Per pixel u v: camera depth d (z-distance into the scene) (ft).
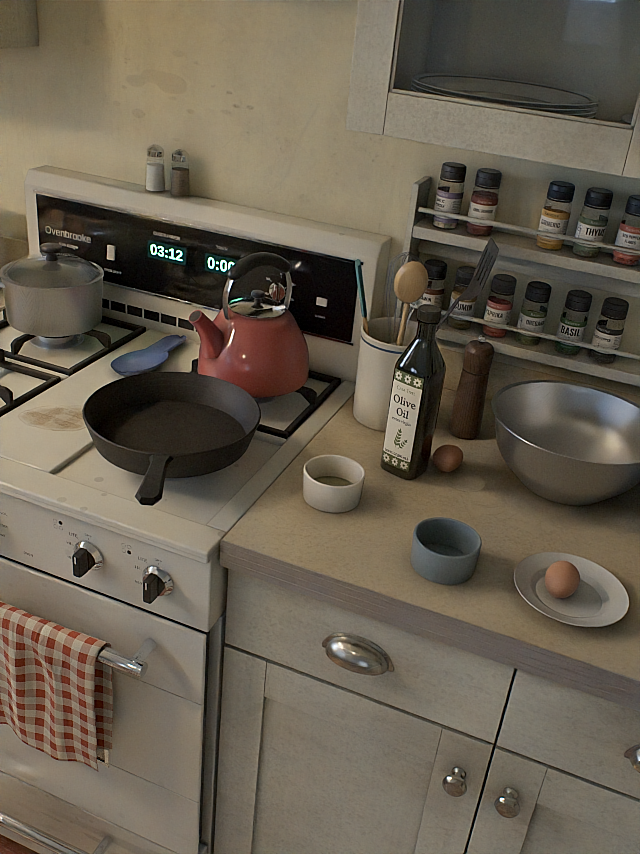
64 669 4.063
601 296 4.750
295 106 4.965
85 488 3.993
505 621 3.427
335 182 5.065
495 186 4.541
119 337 5.598
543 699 3.498
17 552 4.189
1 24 5.096
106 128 5.502
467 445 4.678
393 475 4.328
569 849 3.825
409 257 4.837
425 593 3.533
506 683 3.537
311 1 4.686
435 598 3.511
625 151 3.405
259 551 3.674
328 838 4.443
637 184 4.442
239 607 3.949
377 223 5.071
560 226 4.483
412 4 4.053
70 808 4.969
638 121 3.342
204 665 4.003
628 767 3.477
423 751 3.883
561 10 4.187
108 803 4.782
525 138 3.528
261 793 4.500
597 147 3.438
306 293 5.141
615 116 4.290
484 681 3.577
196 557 3.686
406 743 3.903
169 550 3.732
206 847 4.806
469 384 4.593
